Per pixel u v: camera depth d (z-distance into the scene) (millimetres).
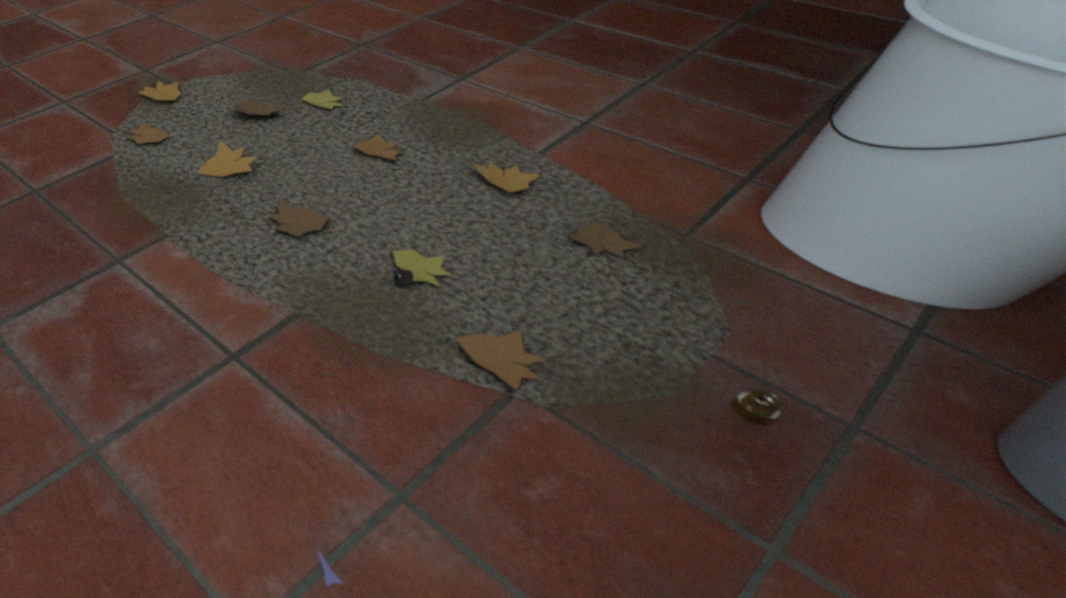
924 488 531
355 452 589
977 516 512
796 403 597
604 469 561
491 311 704
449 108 1028
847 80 1018
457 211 836
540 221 811
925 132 616
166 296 756
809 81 1026
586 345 661
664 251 755
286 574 513
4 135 1060
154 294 759
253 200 882
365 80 1121
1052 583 473
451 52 1180
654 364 639
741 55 1101
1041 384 597
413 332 689
